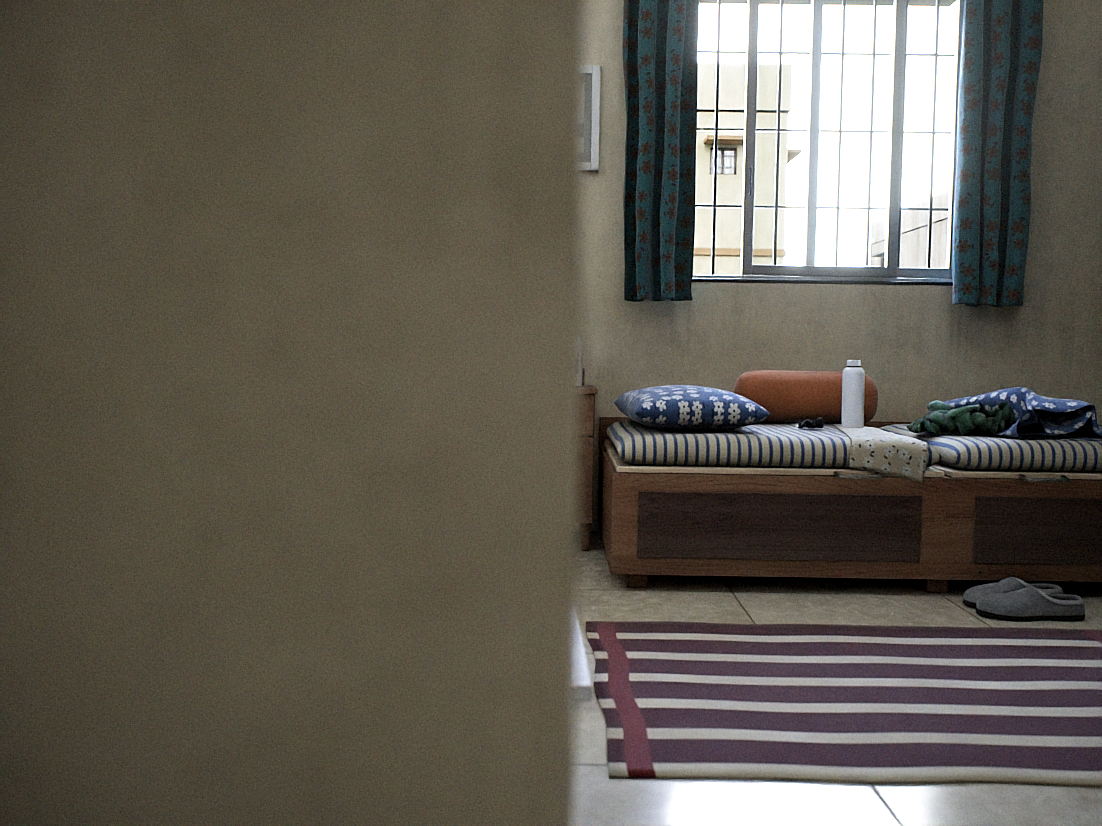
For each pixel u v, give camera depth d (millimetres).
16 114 324
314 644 334
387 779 336
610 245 3647
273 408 329
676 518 2773
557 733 335
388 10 321
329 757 336
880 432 3007
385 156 324
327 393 329
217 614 333
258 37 322
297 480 330
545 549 331
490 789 336
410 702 335
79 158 325
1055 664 2173
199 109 323
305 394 329
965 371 3668
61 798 337
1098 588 2921
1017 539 2771
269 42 322
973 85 3482
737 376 3673
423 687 334
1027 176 3495
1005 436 2909
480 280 326
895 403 3676
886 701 1923
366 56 322
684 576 2997
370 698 335
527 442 329
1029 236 3638
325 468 330
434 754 336
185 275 327
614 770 1580
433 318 327
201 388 329
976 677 2077
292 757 336
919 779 1563
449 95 323
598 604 2647
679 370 3673
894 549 2775
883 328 3660
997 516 2768
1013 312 3654
